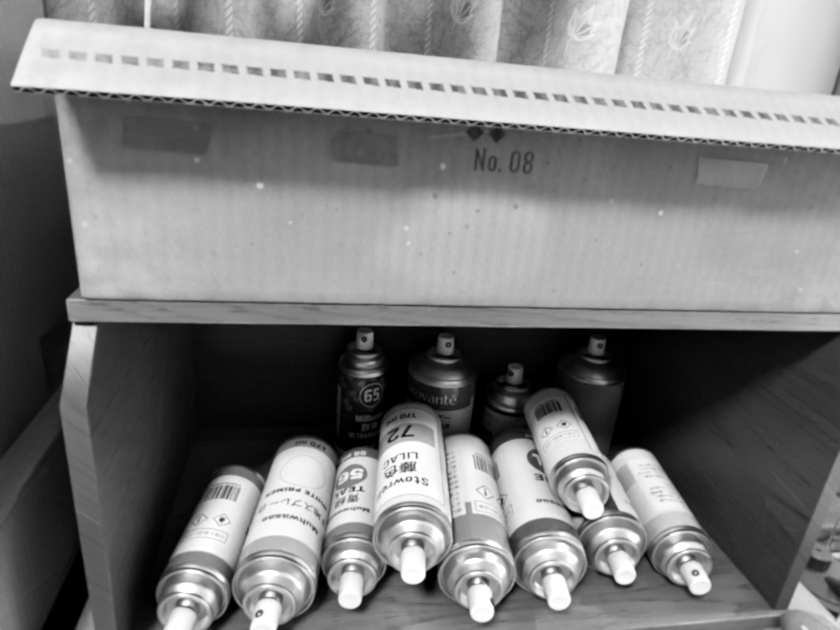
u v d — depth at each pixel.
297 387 0.578
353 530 0.401
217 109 0.262
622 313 0.338
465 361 0.544
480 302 0.319
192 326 0.538
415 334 0.578
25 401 0.401
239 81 0.238
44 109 0.425
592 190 0.305
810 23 0.782
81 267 0.278
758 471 0.440
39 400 0.422
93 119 0.255
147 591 0.395
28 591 0.361
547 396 0.511
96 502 0.301
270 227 0.285
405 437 0.453
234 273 0.291
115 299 0.289
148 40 0.242
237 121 0.265
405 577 0.360
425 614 0.396
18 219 0.388
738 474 0.460
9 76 0.374
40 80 0.222
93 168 0.263
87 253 0.276
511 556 0.397
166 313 0.294
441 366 0.529
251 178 0.275
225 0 0.492
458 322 0.323
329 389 0.585
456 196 0.294
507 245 0.309
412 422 0.472
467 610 0.402
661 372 0.561
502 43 0.591
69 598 0.605
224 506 0.413
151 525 0.406
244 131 0.267
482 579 0.387
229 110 0.263
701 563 0.432
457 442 0.498
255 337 0.552
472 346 0.593
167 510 0.454
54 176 0.443
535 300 0.324
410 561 0.360
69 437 0.285
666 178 0.310
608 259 0.322
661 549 0.434
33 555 0.367
